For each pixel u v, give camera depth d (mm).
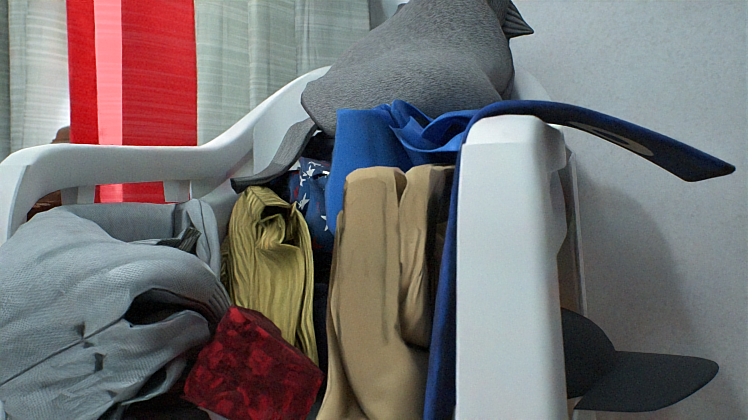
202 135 923
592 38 780
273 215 564
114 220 543
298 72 842
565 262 658
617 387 440
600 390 438
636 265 756
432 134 508
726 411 708
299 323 483
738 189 699
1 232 473
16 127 1301
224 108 945
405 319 385
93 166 548
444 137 577
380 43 663
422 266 379
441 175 423
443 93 540
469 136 354
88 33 1078
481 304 326
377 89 546
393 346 372
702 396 721
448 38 611
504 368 319
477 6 603
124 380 407
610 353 472
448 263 361
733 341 704
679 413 733
